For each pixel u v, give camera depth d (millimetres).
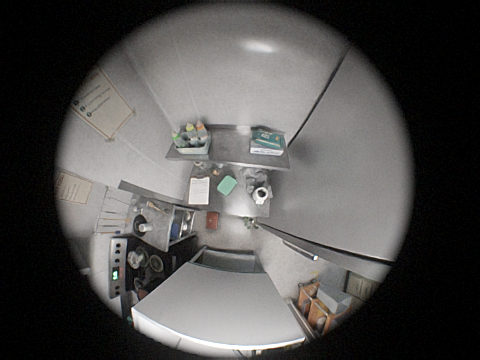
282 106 415
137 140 362
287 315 210
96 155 168
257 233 1496
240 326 178
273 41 148
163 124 526
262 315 239
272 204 902
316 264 1147
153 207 809
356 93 113
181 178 884
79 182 226
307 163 431
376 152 100
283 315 216
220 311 267
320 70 186
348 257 126
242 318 227
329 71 172
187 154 552
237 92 386
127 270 450
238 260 1144
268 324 177
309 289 828
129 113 267
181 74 286
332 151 262
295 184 538
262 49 184
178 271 559
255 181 916
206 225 1444
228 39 160
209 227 1428
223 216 1623
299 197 476
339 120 209
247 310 282
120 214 590
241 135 604
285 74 259
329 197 267
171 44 148
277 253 1333
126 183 328
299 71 227
